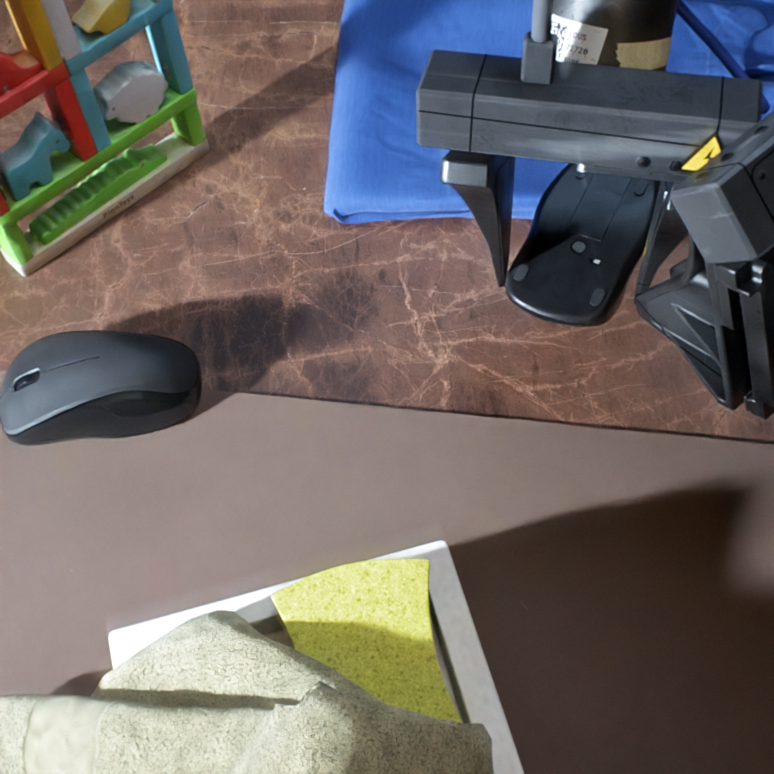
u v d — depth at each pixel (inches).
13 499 23.11
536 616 21.31
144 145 28.26
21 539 22.63
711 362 20.26
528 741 20.12
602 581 21.62
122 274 26.15
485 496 22.67
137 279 26.06
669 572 21.66
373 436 23.50
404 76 28.28
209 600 21.77
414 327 25.01
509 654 20.95
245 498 22.88
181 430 23.79
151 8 24.04
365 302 25.43
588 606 21.37
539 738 20.14
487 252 26.02
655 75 16.73
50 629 21.61
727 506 22.32
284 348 24.87
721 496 22.44
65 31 22.79
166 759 17.44
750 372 18.26
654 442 23.14
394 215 26.35
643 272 21.60
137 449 23.59
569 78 16.76
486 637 21.14
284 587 19.31
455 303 25.30
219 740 17.34
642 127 16.27
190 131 27.17
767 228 14.71
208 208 27.09
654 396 23.81
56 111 24.35
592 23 18.57
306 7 30.67
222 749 17.25
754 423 23.37
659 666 20.72
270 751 16.18
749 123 15.89
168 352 23.53
